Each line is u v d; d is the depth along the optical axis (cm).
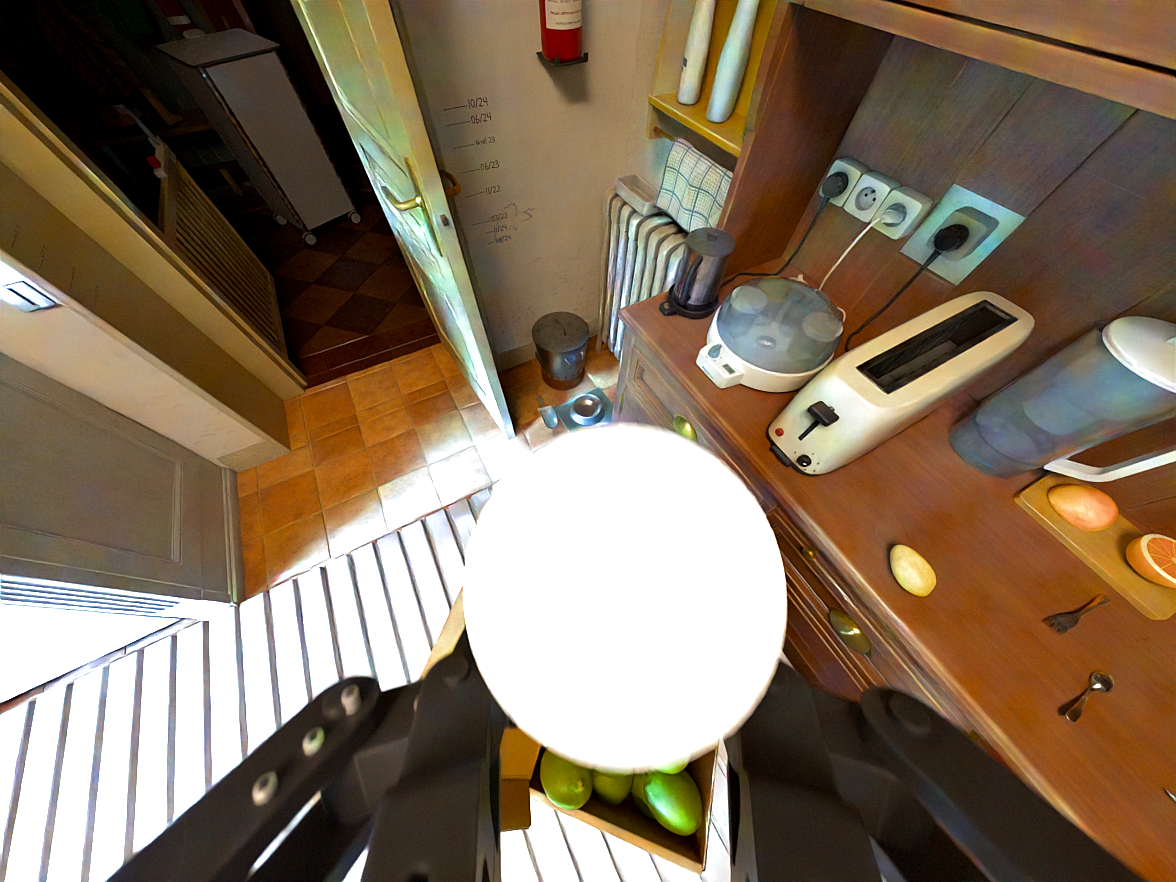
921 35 39.4
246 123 191.1
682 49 91.2
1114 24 30.0
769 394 70.8
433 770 5.2
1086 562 54.8
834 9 44.7
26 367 98.4
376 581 62.2
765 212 77.9
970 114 56.5
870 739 5.7
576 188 136.1
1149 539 52.0
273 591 61.2
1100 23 30.5
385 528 146.9
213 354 140.4
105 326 99.9
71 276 95.7
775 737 5.5
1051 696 46.4
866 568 54.2
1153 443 54.1
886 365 55.6
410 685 7.1
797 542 64.2
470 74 97.9
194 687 54.3
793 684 6.3
